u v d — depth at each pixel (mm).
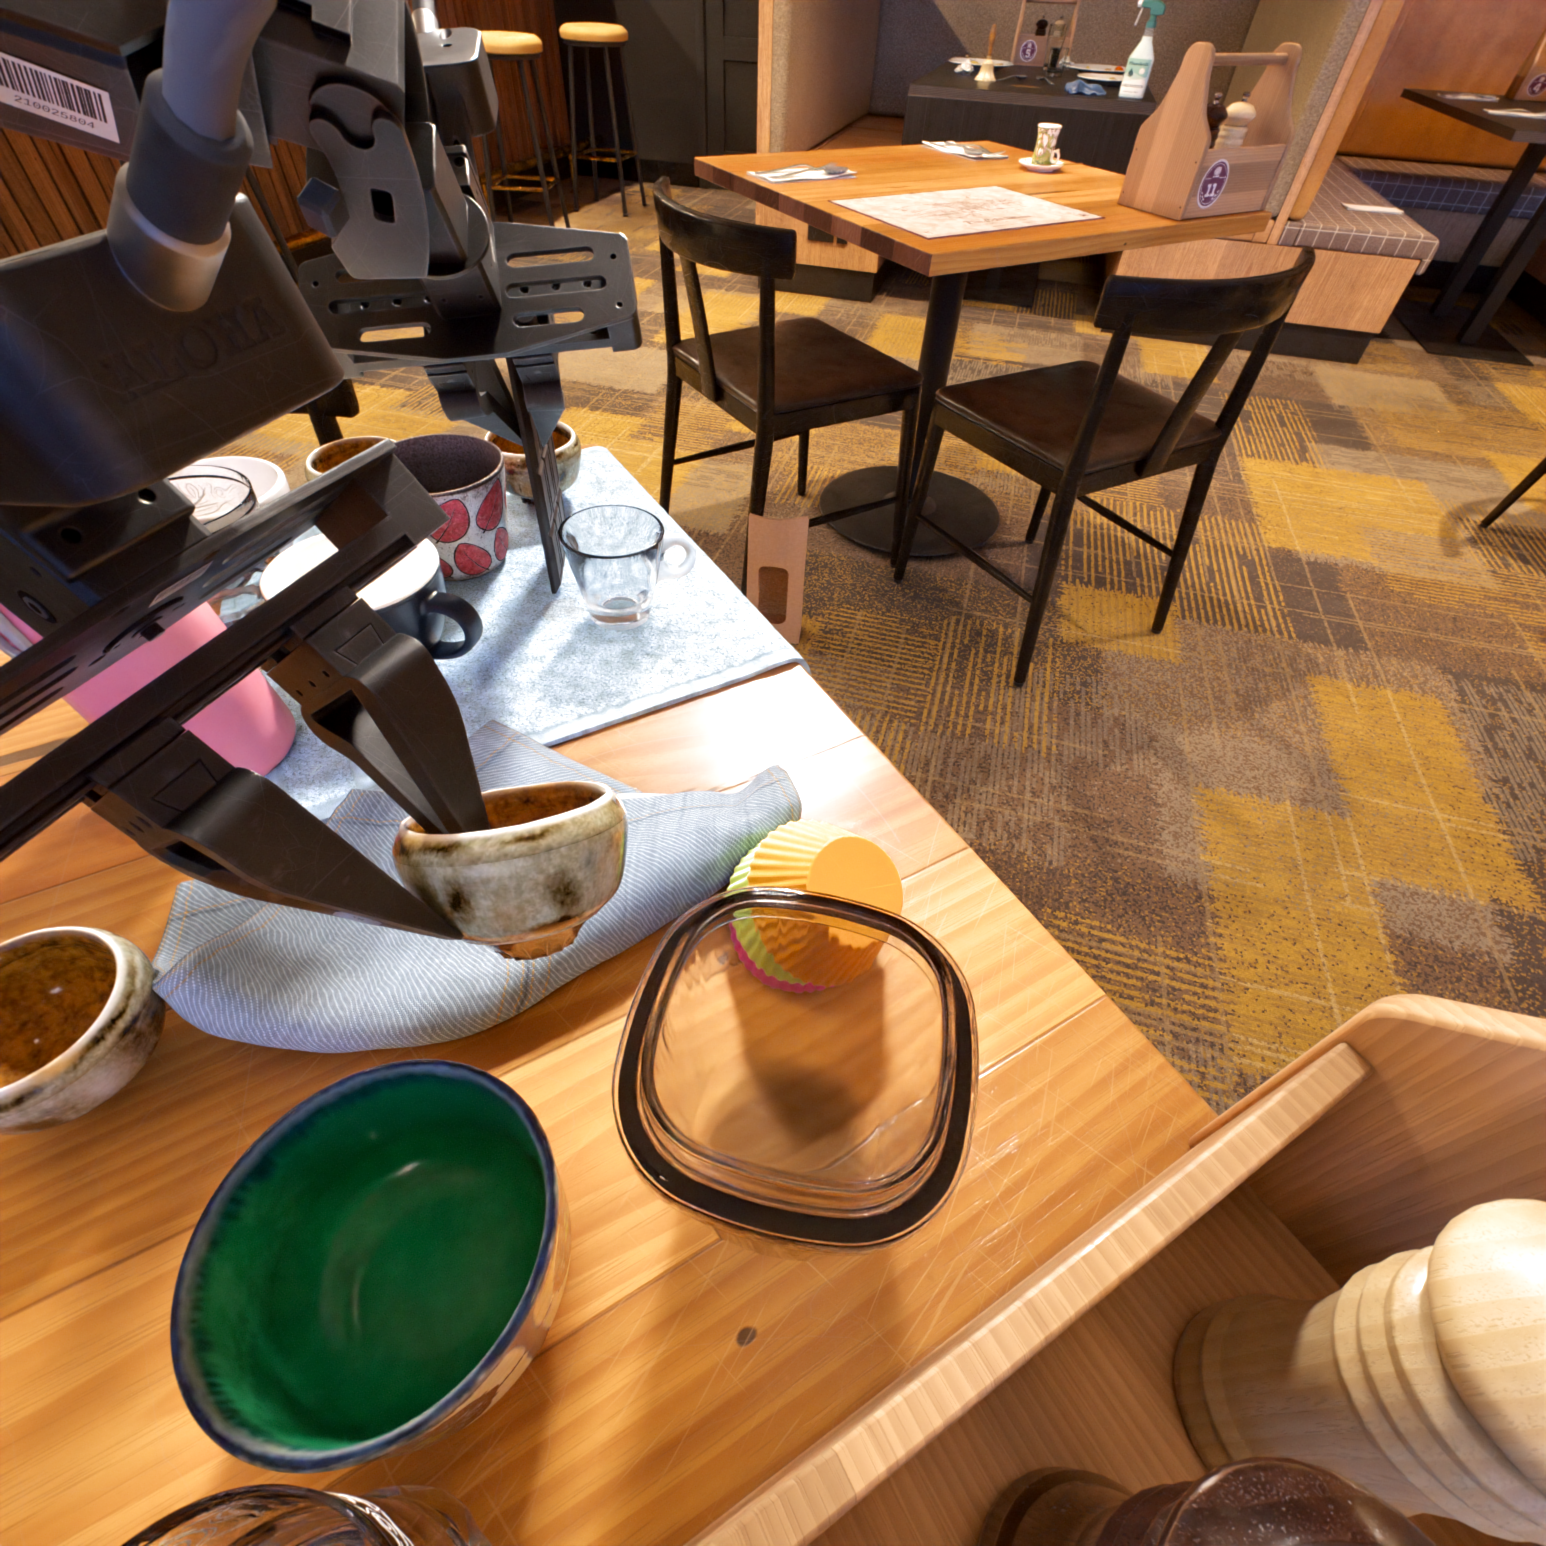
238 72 76
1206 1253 258
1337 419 2699
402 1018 299
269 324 111
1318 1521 116
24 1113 250
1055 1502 189
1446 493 2332
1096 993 338
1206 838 1363
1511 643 1806
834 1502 150
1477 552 2093
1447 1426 148
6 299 87
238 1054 306
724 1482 226
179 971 278
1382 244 2814
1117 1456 222
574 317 3149
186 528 161
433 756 209
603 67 4665
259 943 315
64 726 427
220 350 106
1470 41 3598
